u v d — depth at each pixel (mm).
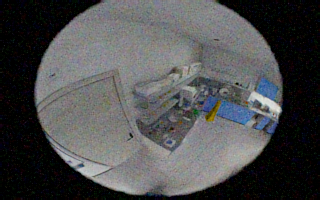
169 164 1322
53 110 283
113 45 523
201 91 2716
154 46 853
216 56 2281
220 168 893
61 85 326
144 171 1123
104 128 747
